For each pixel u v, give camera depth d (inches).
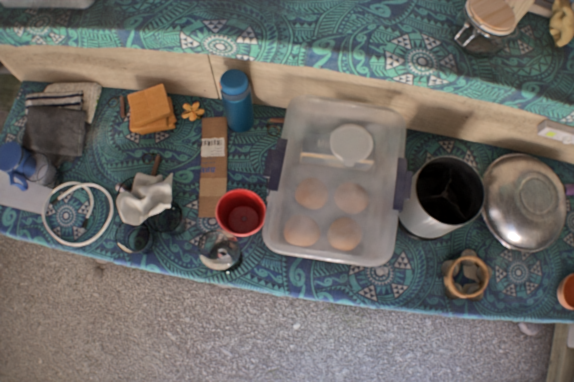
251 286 38.47
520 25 31.10
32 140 40.10
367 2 31.09
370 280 38.69
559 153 40.94
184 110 43.54
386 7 30.97
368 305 38.14
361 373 66.31
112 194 40.81
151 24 30.22
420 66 29.43
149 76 41.07
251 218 40.00
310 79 37.38
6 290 69.10
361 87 37.16
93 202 40.37
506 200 37.69
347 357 67.16
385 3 31.10
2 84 82.37
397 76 31.03
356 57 29.73
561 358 62.24
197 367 66.36
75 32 30.81
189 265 38.93
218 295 70.11
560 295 36.20
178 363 66.48
